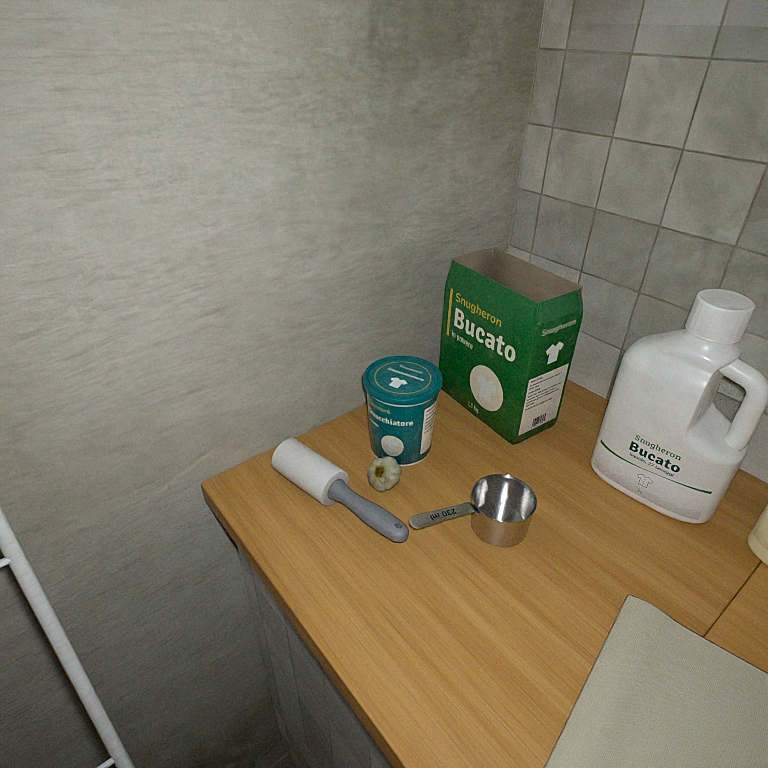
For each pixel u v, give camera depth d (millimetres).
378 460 736
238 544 689
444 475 760
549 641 561
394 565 637
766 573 630
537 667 538
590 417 870
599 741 473
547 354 739
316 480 690
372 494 730
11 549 455
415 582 618
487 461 784
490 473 764
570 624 576
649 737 484
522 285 822
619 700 502
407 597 602
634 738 482
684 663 538
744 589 612
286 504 714
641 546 661
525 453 799
